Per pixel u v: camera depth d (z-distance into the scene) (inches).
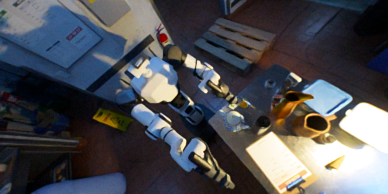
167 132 22.73
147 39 74.00
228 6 93.00
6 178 63.01
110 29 61.24
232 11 98.53
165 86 29.80
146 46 76.47
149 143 82.89
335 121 28.54
